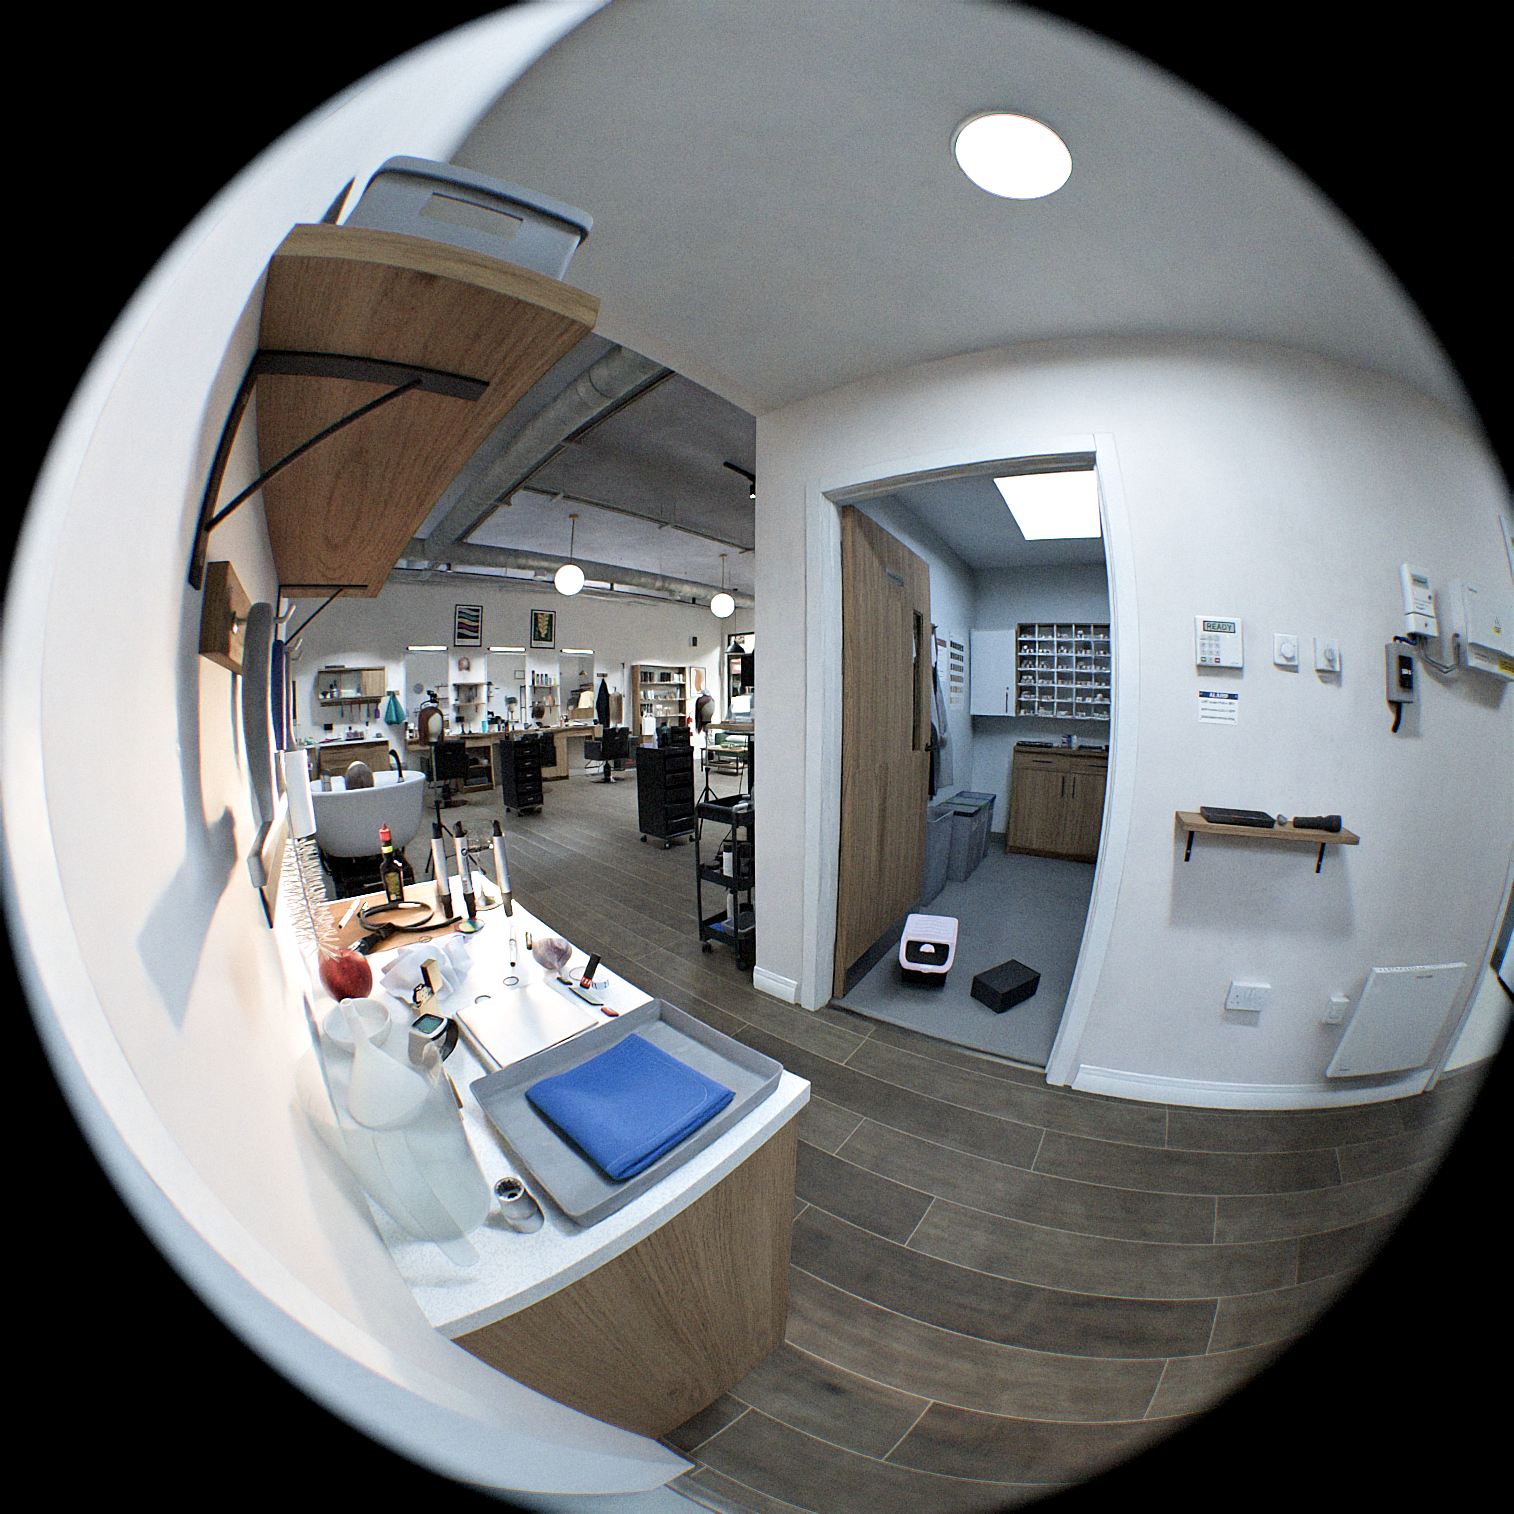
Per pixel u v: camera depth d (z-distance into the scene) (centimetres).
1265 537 77.6
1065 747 360.5
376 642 521.3
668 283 95.1
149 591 6.4
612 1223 23.8
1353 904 63.6
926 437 138.7
